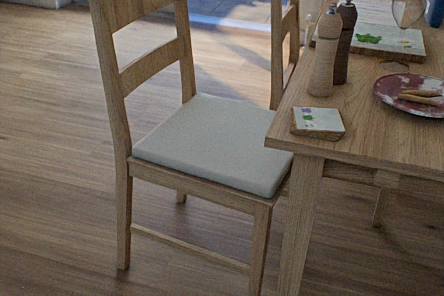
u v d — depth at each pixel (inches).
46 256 65.65
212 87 110.96
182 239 69.51
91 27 140.15
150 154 53.17
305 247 43.77
